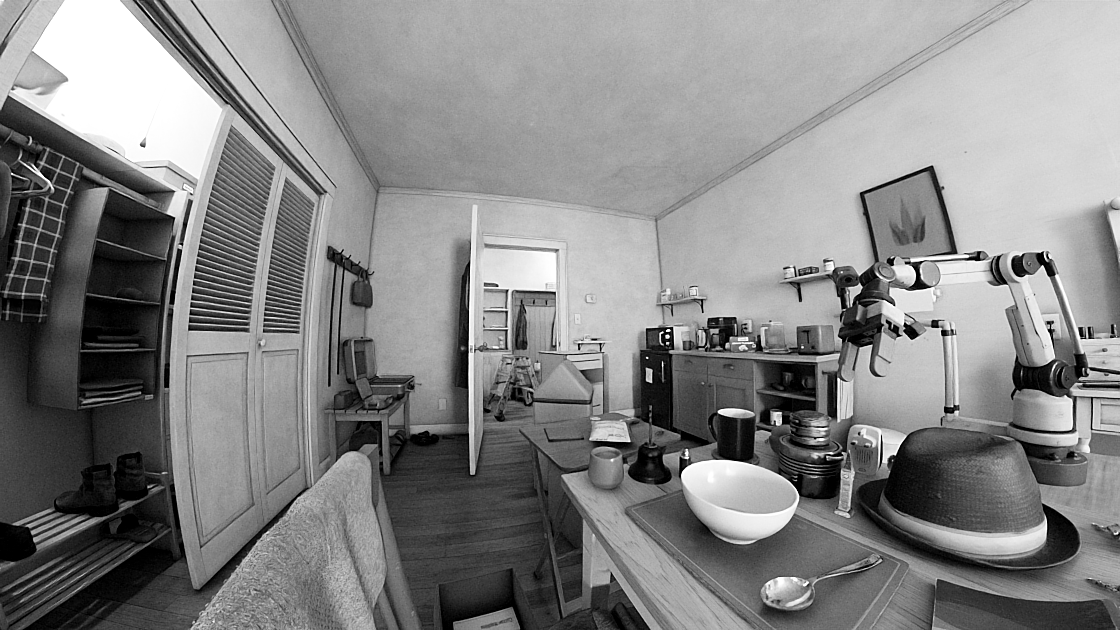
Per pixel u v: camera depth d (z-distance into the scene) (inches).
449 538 45.45
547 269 193.10
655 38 46.79
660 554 11.03
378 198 105.71
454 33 46.39
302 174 54.80
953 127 31.65
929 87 33.89
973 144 28.98
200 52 22.77
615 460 17.42
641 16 42.42
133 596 17.73
